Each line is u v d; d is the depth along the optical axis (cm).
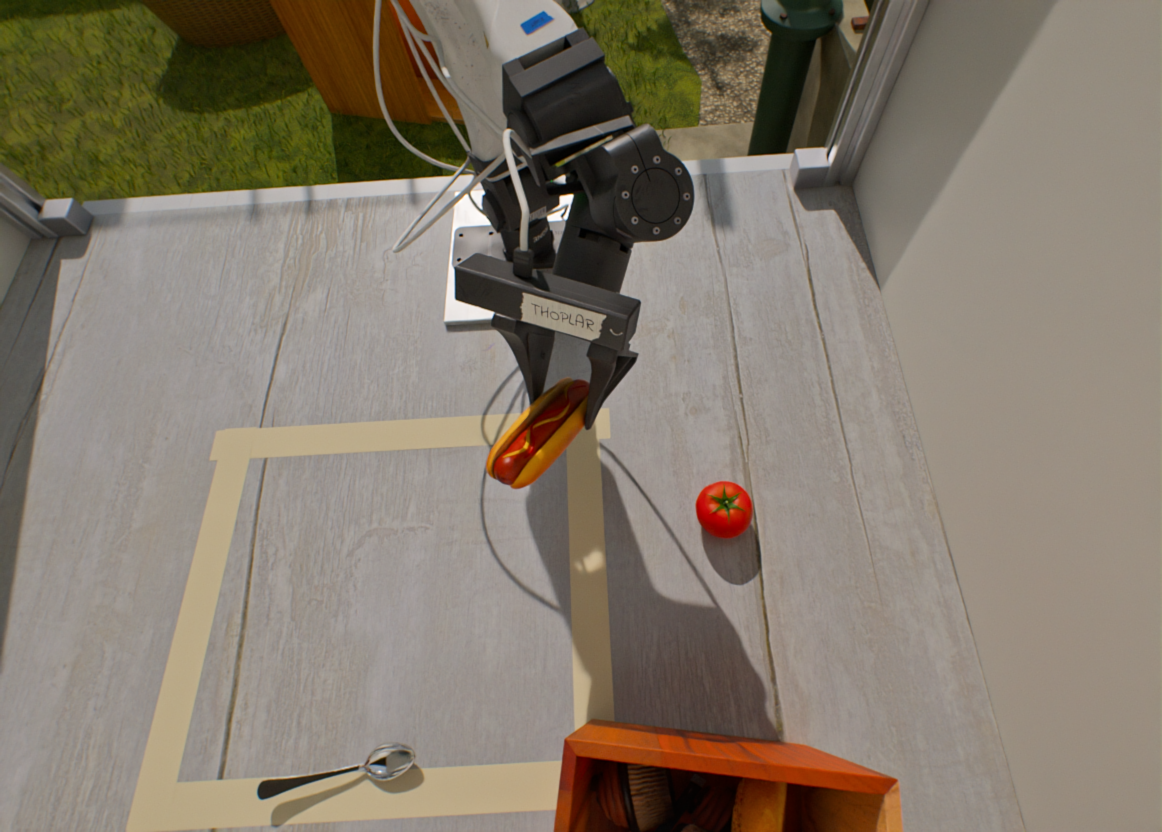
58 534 67.4
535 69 41.5
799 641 59.1
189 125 203.4
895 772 54.3
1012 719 53.0
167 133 200.0
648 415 69.8
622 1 219.1
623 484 66.5
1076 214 42.4
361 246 82.2
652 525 64.5
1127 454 39.2
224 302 79.4
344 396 72.8
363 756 56.9
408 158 192.0
